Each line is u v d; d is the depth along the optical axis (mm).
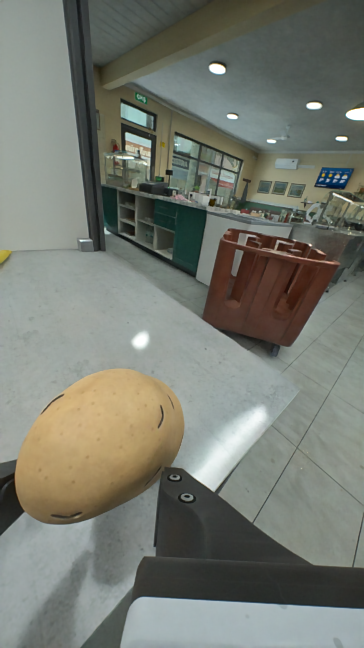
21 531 137
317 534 760
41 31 419
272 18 2036
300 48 2718
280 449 1009
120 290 461
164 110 5236
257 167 8356
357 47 2545
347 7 2092
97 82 4187
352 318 2531
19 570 123
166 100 5036
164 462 89
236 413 238
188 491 69
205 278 2608
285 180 7742
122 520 148
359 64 2810
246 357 327
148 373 269
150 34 2950
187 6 2403
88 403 70
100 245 679
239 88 3929
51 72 453
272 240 1821
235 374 291
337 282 3189
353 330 2251
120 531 144
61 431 63
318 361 1671
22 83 436
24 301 366
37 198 543
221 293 1411
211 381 273
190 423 219
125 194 3866
